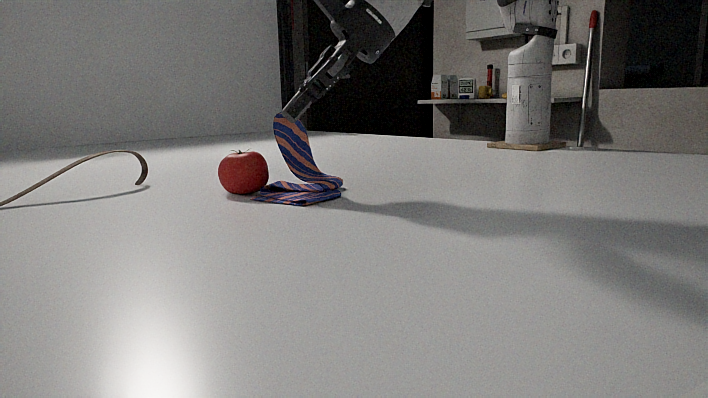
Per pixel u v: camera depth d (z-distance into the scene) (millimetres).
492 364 221
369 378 212
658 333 244
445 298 294
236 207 560
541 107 1042
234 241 425
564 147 1079
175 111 1650
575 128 2109
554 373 212
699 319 257
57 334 260
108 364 229
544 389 201
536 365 219
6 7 1312
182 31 1628
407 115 2648
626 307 274
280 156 1047
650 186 618
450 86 2459
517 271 335
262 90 1852
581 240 401
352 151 1107
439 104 2445
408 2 602
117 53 1508
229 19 1728
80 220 516
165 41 1597
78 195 659
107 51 1489
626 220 459
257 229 462
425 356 229
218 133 1761
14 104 1355
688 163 802
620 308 273
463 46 2481
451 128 2617
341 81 2359
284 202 570
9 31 1324
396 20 605
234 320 272
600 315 266
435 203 553
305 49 2248
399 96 2594
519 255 368
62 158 1128
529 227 444
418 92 2671
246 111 1821
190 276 342
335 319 270
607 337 242
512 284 313
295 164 635
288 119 629
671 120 1827
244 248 404
